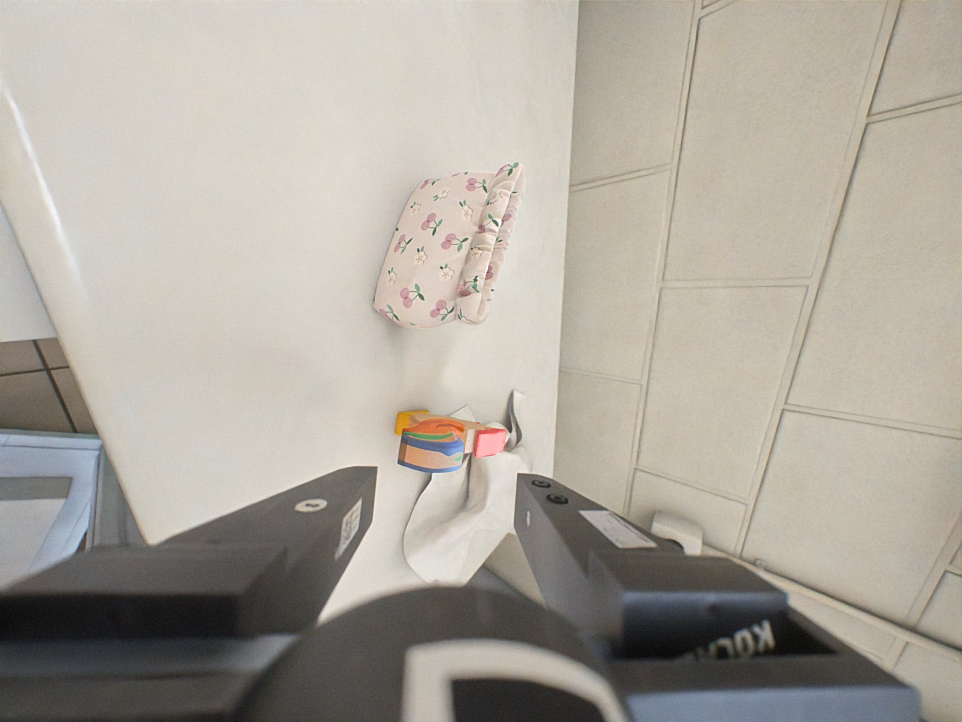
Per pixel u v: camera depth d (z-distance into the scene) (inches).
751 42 15.82
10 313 4.86
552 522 3.49
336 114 7.63
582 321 25.10
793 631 2.19
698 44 17.07
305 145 7.19
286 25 6.56
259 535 2.78
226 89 5.96
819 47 14.52
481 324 13.97
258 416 7.28
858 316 15.66
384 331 9.78
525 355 18.01
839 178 15.09
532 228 16.36
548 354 20.74
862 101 14.16
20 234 4.57
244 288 6.68
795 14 14.74
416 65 9.23
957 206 13.19
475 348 13.89
